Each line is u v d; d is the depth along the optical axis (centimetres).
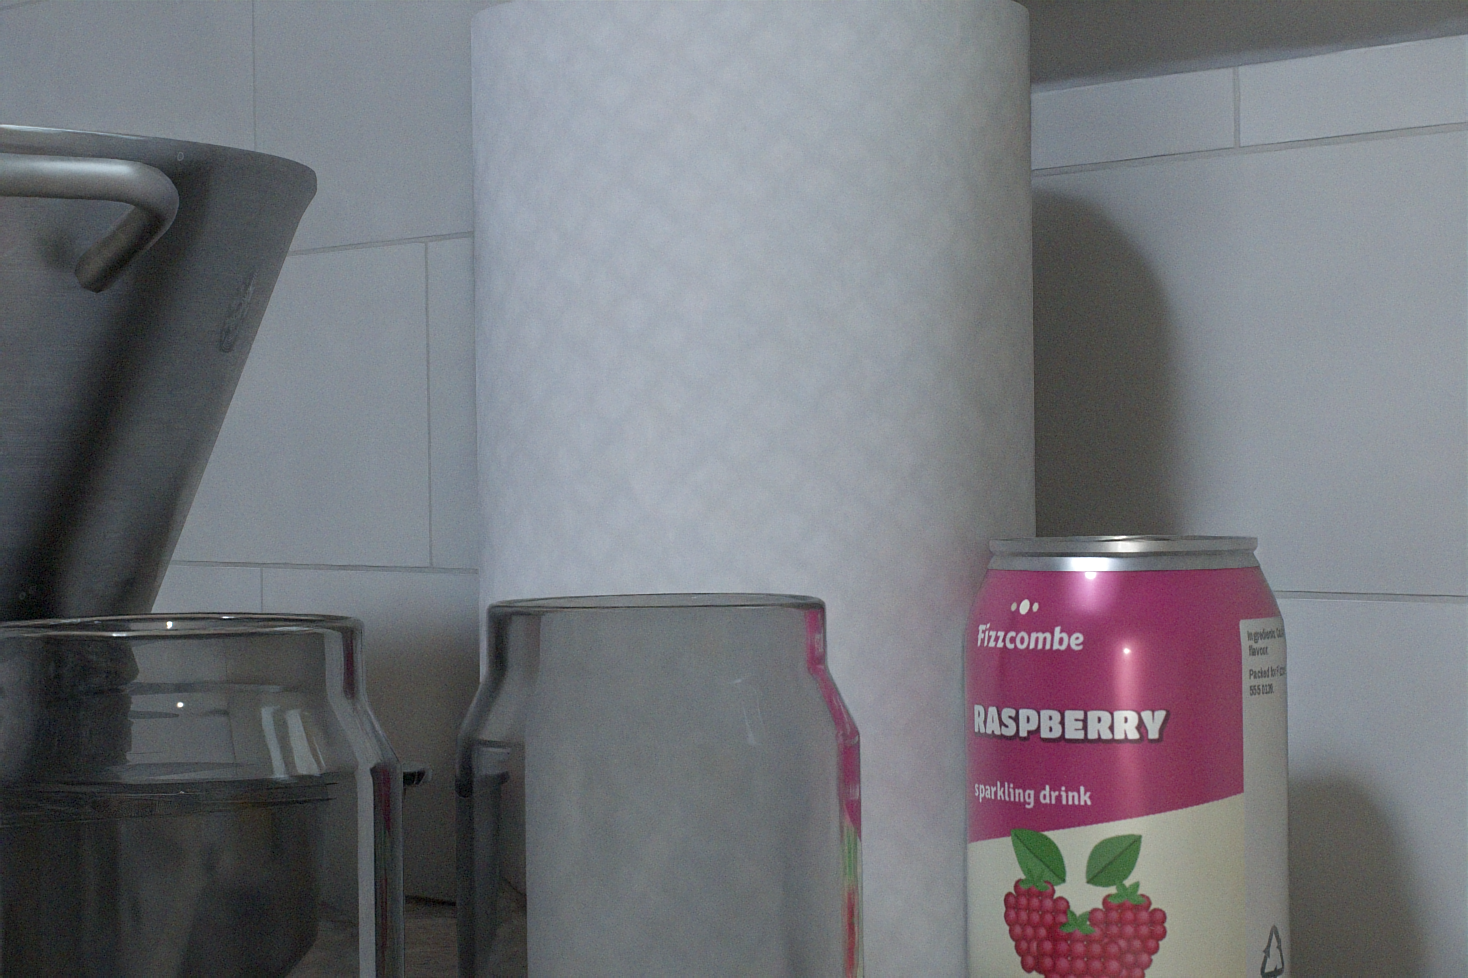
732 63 70.8
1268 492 77.6
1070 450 82.6
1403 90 74.4
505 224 73.8
